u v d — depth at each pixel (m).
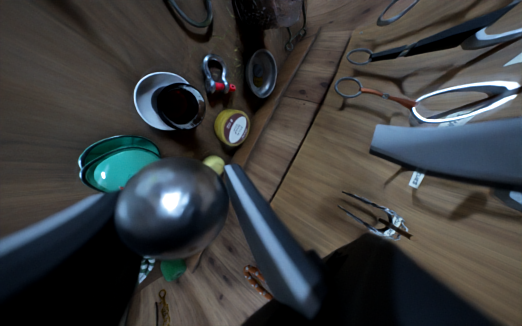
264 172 0.350
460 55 0.180
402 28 0.222
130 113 0.129
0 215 0.106
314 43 0.349
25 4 0.083
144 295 0.583
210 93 0.207
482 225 0.143
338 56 0.304
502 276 0.138
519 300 0.135
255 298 0.289
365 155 0.229
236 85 0.263
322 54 0.330
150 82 0.126
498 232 0.140
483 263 0.141
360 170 0.230
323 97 0.309
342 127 0.260
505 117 0.154
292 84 0.361
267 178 0.343
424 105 0.182
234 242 0.354
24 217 0.111
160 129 0.177
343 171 0.245
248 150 0.354
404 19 0.224
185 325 0.388
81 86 0.096
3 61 0.084
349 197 0.231
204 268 0.392
